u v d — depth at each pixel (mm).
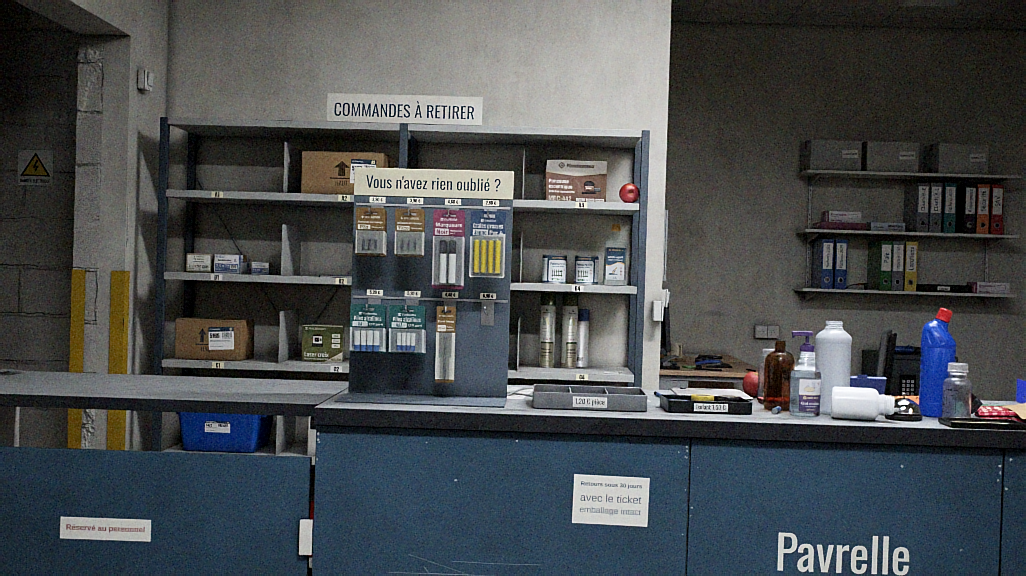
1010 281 7902
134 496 2729
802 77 7921
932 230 7603
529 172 4960
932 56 7897
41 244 5017
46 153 5009
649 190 4947
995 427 2654
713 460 2678
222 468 2722
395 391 2988
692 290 7957
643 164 4548
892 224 7698
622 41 4943
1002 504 2665
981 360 7913
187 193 4597
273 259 4992
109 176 4552
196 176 4996
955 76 7895
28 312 5022
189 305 4965
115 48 4545
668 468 2681
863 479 2670
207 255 4721
